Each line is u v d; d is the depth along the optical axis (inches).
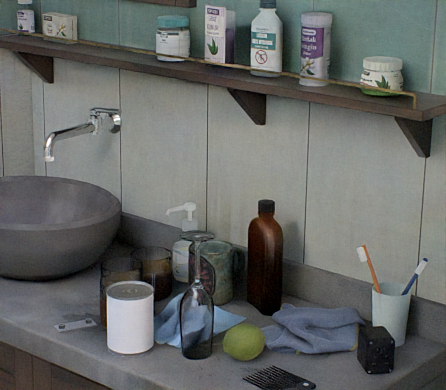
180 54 82.07
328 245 80.52
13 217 92.71
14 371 79.19
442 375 75.13
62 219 92.35
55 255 81.39
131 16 88.50
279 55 76.75
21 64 97.17
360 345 71.00
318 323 75.26
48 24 91.52
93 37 91.91
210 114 85.26
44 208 93.12
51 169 99.27
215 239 82.29
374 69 70.27
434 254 74.74
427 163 73.53
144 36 88.04
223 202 86.40
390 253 77.09
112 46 83.72
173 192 89.77
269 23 76.01
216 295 80.19
